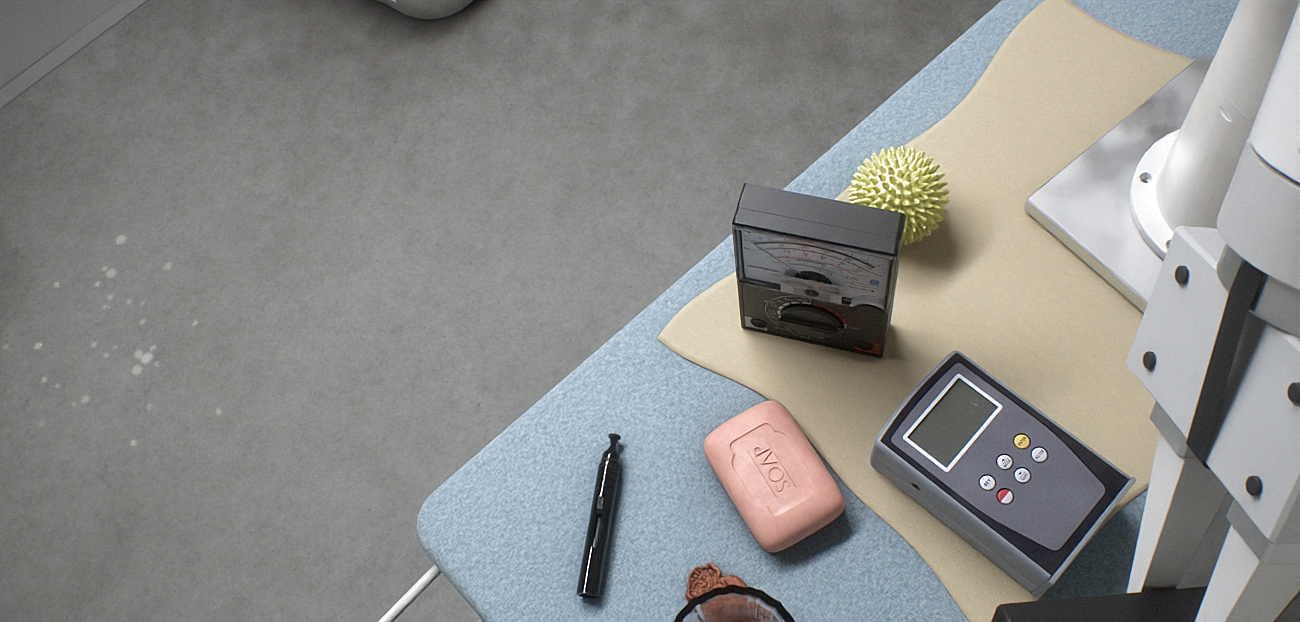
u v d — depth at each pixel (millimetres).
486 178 2039
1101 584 805
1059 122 955
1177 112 928
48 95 2208
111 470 1881
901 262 918
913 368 881
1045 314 888
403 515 1804
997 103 968
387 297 1962
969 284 905
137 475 1873
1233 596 418
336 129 2112
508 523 862
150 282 2018
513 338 1909
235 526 1822
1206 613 434
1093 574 808
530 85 2111
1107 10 996
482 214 2010
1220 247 421
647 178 2009
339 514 1814
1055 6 1002
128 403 1927
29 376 1965
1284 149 360
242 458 1868
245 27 2229
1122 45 979
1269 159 366
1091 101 961
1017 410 808
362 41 2188
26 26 2272
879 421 866
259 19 2234
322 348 1935
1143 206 887
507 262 1968
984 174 942
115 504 1856
